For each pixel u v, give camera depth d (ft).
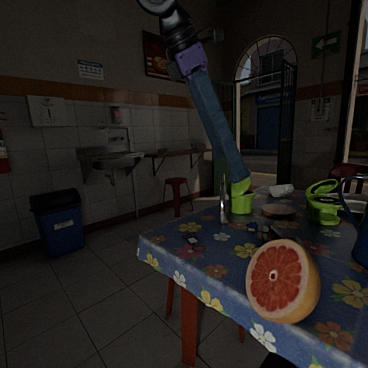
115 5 7.369
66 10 6.430
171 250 1.577
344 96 7.716
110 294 4.626
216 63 11.167
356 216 2.032
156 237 1.793
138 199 8.977
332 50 7.930
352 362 0.772
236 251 1.523
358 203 2.315
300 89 8.928
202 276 1.302
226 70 11.322
